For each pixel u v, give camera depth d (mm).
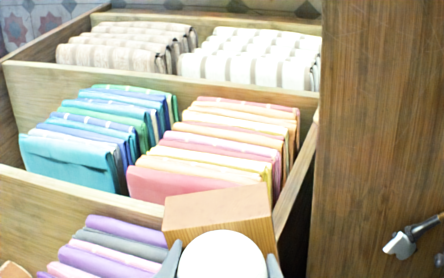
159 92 906
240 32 1173
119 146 754
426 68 372
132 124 812
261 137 735
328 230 496
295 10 1250
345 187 461
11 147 1132
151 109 852
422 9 350
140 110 827
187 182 646
